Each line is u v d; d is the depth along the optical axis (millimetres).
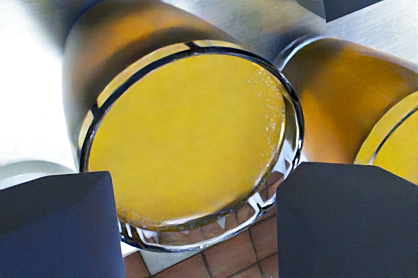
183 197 208
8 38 257
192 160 202
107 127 181
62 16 263
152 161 195
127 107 181
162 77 182
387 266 52
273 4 312
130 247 345
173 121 191
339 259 54
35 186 89
